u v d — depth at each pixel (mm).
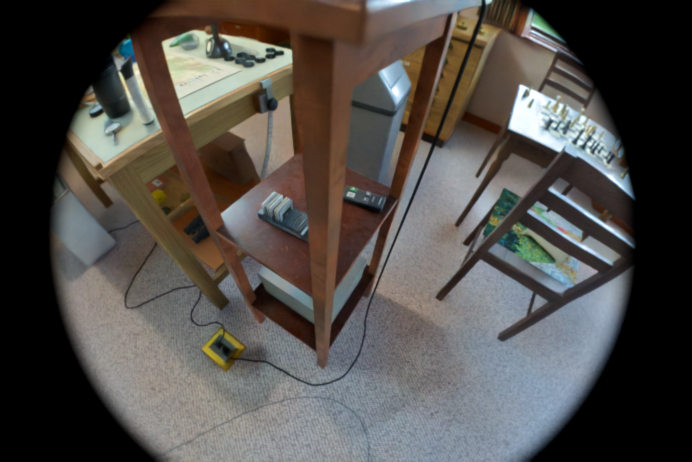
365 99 1224
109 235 1292
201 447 869
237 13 134
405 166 617
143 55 284
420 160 2022
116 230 1423
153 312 1167
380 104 1213
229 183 1401
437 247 1529
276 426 949
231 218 624
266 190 688
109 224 1444
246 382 1036
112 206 1529
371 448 926
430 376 1104
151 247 1378
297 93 636
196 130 674
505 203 1144
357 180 739
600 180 543
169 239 747
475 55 1510
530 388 1079
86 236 1166
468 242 1521
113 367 991
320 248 365
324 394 1036
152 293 1223
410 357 1149
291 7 117
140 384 972
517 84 2012
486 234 1024
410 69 1801
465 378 1104
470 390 1073
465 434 965
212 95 669
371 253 1469
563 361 1155
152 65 303
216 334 1137
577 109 1842
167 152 629
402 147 584
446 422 993
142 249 1365
